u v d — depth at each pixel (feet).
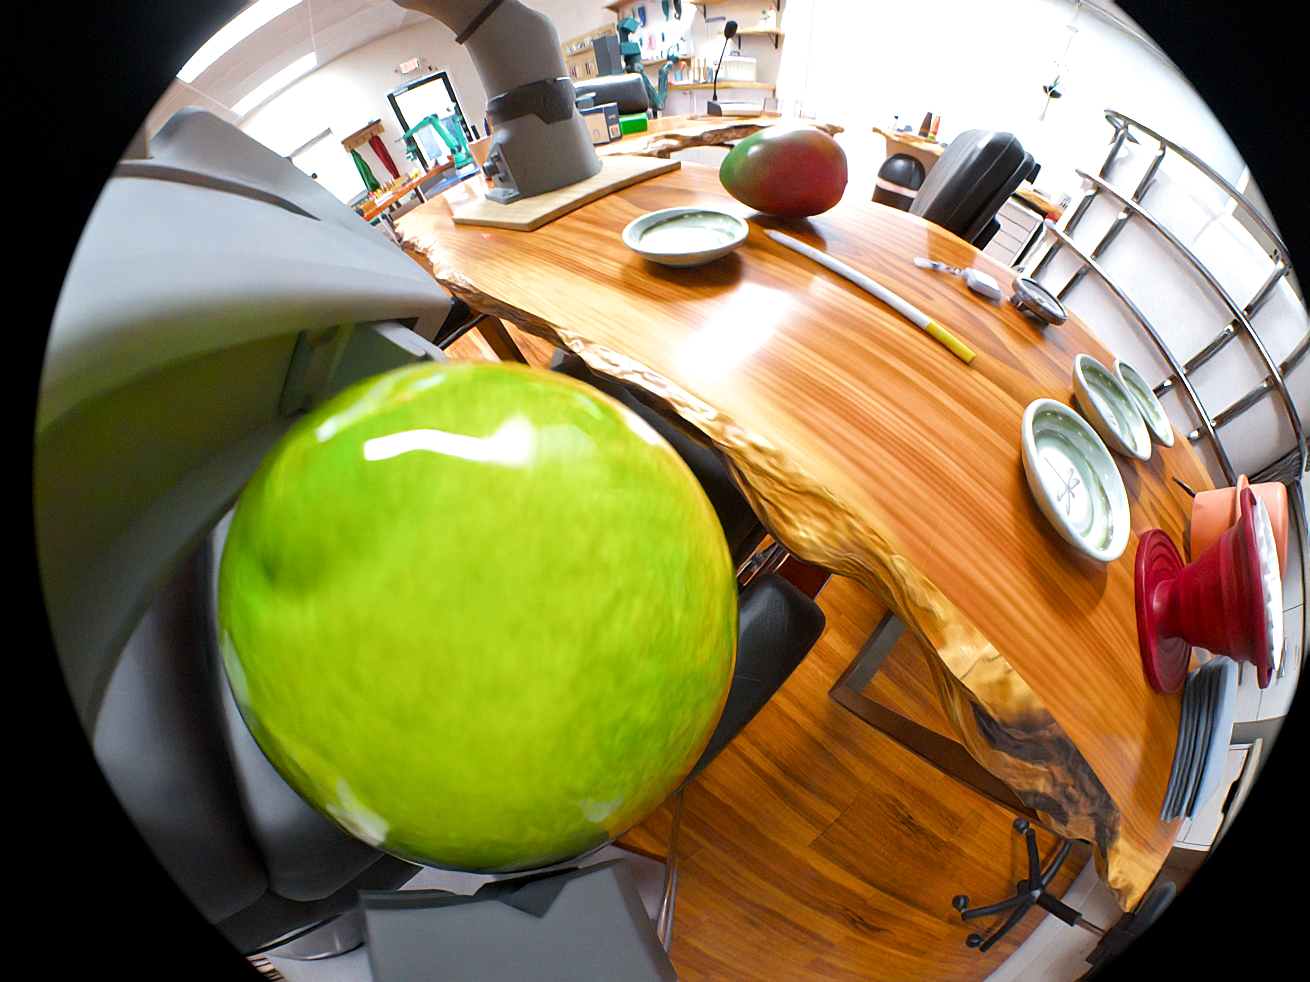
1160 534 0.251
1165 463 0.325
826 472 0.401
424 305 0.184
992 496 0.363
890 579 0.358
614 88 2.187
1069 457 0.344
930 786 1.678
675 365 0.500
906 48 1.958
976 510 0.358
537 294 0.645
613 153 1.610
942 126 2.918
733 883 1.504
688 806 1.887
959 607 0.308
